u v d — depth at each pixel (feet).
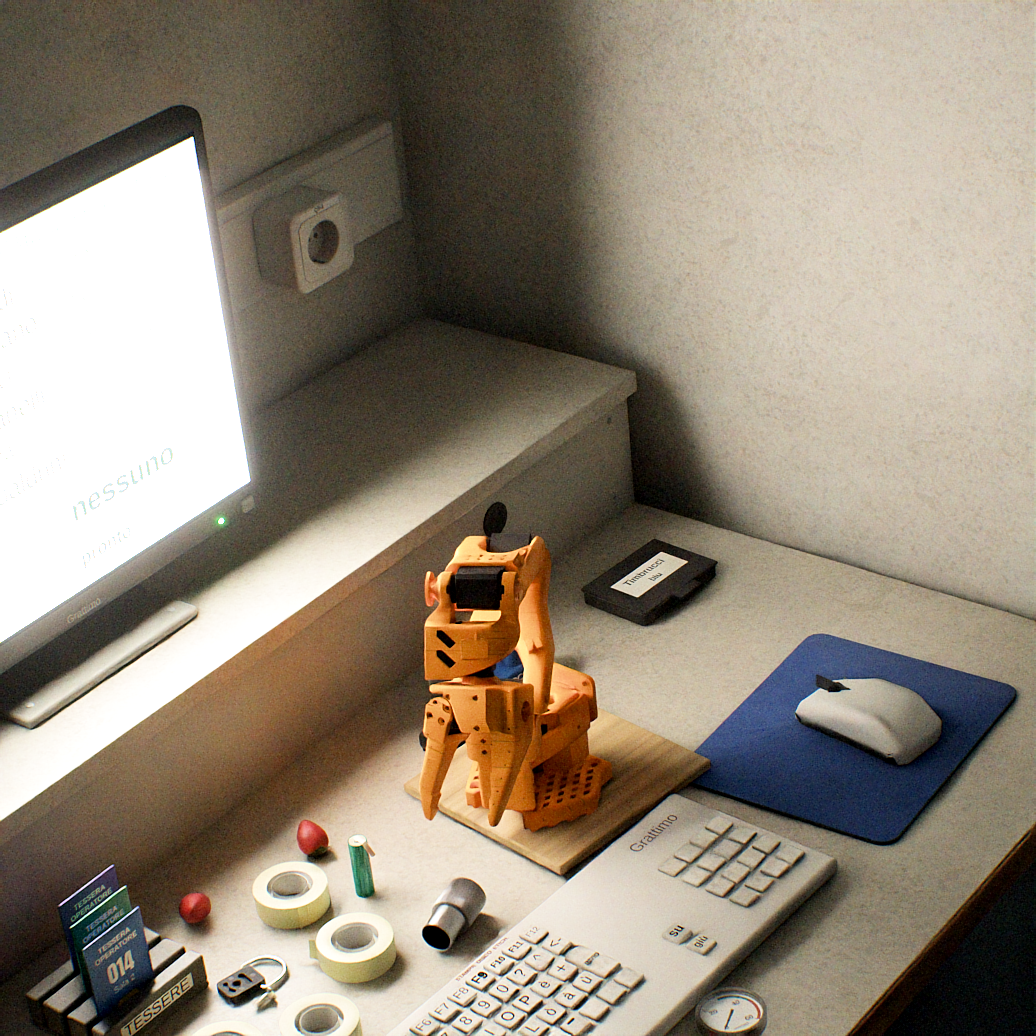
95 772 5.775
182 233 5.955
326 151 7.163
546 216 7.322
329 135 7.265
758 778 6.182
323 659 6.430
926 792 6.068
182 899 5.883
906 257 6.576
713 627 6.822
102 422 5.902
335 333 7.523
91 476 5.919
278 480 6.825
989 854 5.857
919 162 6.407
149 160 5.801
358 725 6.565
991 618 6.735
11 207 5.503
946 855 5.869
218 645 6.118
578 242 7.291
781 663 6.616
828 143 6.560
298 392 7.281
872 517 7.081
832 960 5.582
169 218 5.906
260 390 7.313
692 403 7.310
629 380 7.188
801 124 6.586
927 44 6.221
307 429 7.072
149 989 5.556
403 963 5.709
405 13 7.288
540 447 6.910
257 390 7.302
